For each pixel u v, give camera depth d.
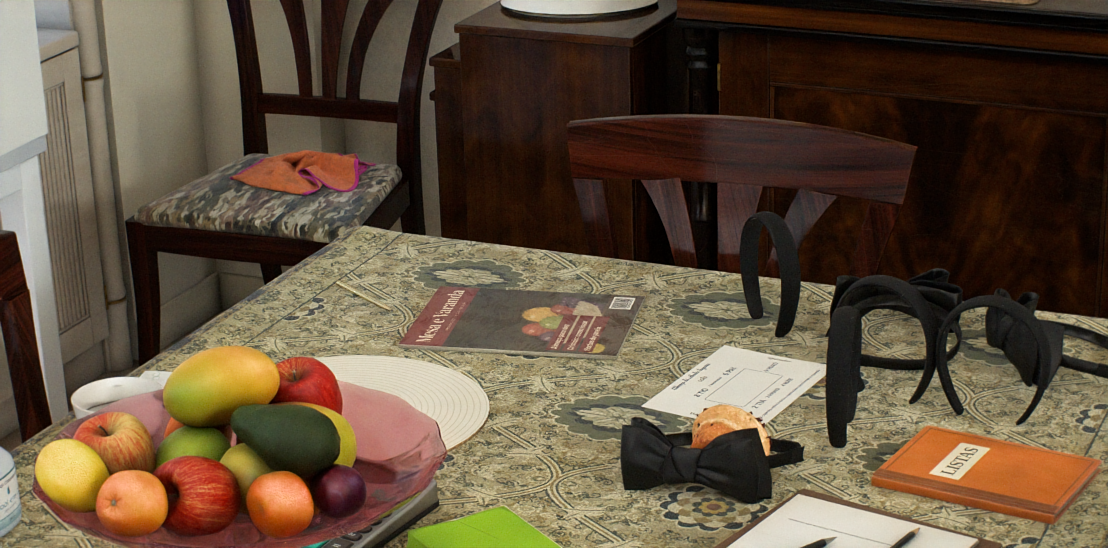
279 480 1.978
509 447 2.559
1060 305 3.814
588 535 2.350
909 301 2.571
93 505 1.986
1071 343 2.788
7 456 2.380
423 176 4.781
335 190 4.306
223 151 4.843
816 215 3.202
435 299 2.980
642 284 3.024
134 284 4.339
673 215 3.268
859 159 3.168
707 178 3.258
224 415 2.065
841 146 3.178
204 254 4.249
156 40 4.630
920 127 3.801
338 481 2.000
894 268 3.915
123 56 4.529
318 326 2.919
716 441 2.398
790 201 3.949
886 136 3.832
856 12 3.730
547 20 4.102
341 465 2.019
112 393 2.591
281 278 3.073
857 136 3.167
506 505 2.422
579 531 2.359
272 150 4.791
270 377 2.102
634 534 2.349
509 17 4.131
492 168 4.177
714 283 3.013
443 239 3.200
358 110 4.509
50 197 4.391
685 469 2.400
